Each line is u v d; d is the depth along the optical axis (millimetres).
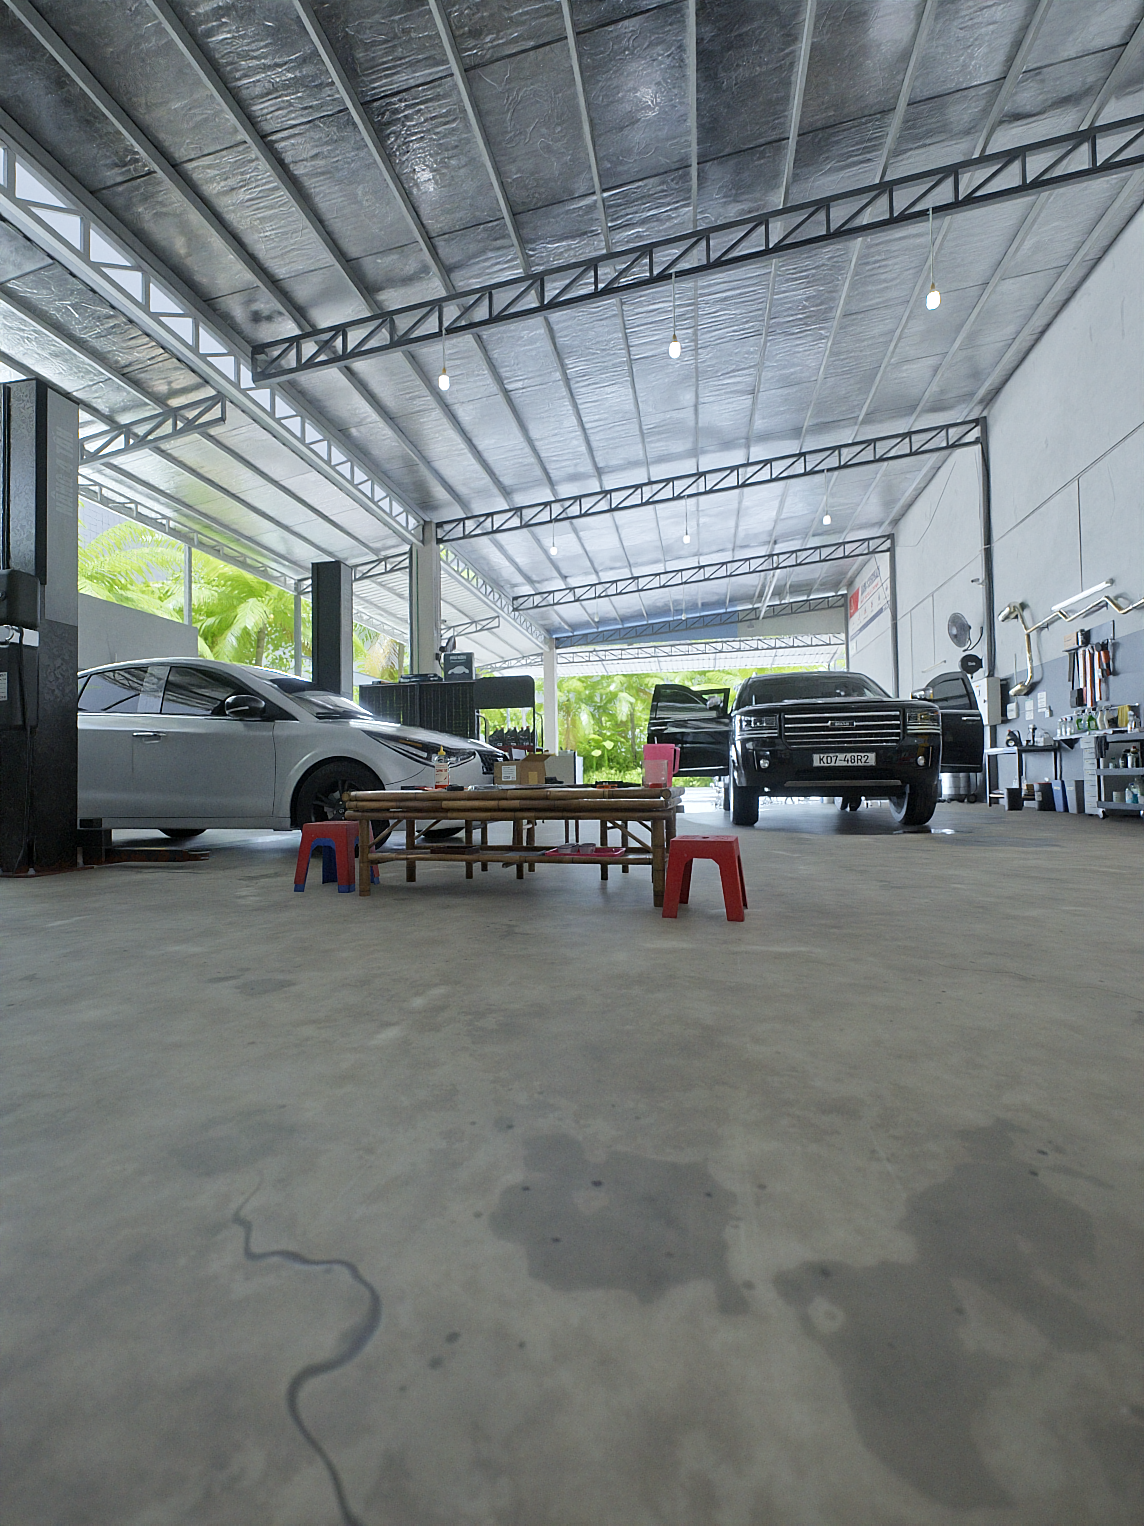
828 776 5899
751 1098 990
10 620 3487
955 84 5468
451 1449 476
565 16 4584
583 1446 477
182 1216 738
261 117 5156
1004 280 7830
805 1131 896
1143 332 6934
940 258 7375
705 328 8115
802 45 5038
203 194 5730
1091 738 7158
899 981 1542
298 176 5659
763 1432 485
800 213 6333
